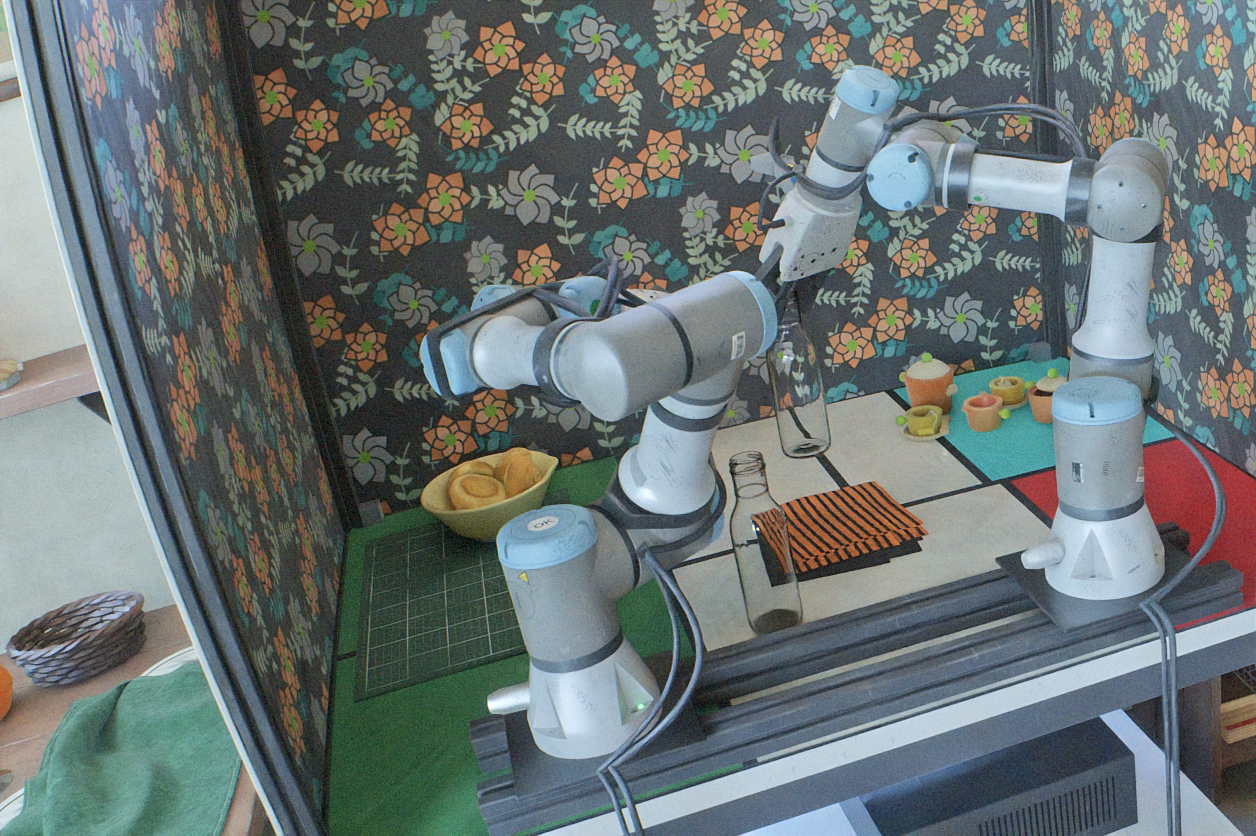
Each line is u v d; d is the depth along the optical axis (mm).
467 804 1099
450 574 1487
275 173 1385
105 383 724
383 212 1488
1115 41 1702
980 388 2002
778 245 1338
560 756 1089
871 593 1441
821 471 1737
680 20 1594
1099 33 1735
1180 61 1575
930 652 1256
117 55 822
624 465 1095
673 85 1630
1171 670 1302
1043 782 1904
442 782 1126
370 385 1572
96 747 1298
